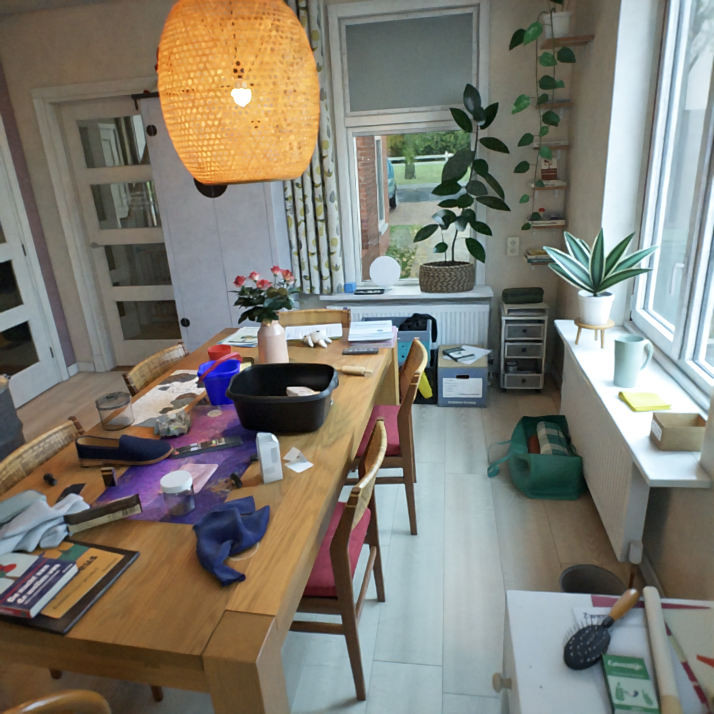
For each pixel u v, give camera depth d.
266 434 1.602
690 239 2.172
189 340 4.019
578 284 2.666
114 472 1.623
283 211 3.801
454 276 3.795
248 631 1.107
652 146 2.569
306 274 3.966
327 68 3.624
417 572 2.281
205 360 2.614
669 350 2.386
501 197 3.536
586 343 2.765
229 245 3.714
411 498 2.431
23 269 4.146
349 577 1.585
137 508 1.492
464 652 1.906
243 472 1.666
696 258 2.169
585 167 3.133
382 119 3.683
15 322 4.068
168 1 3.618
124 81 3.823
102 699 0.957
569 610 1.033
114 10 3.686
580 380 2.701
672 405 2.051
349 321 3.146
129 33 3.725
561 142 3.449
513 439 2.995
